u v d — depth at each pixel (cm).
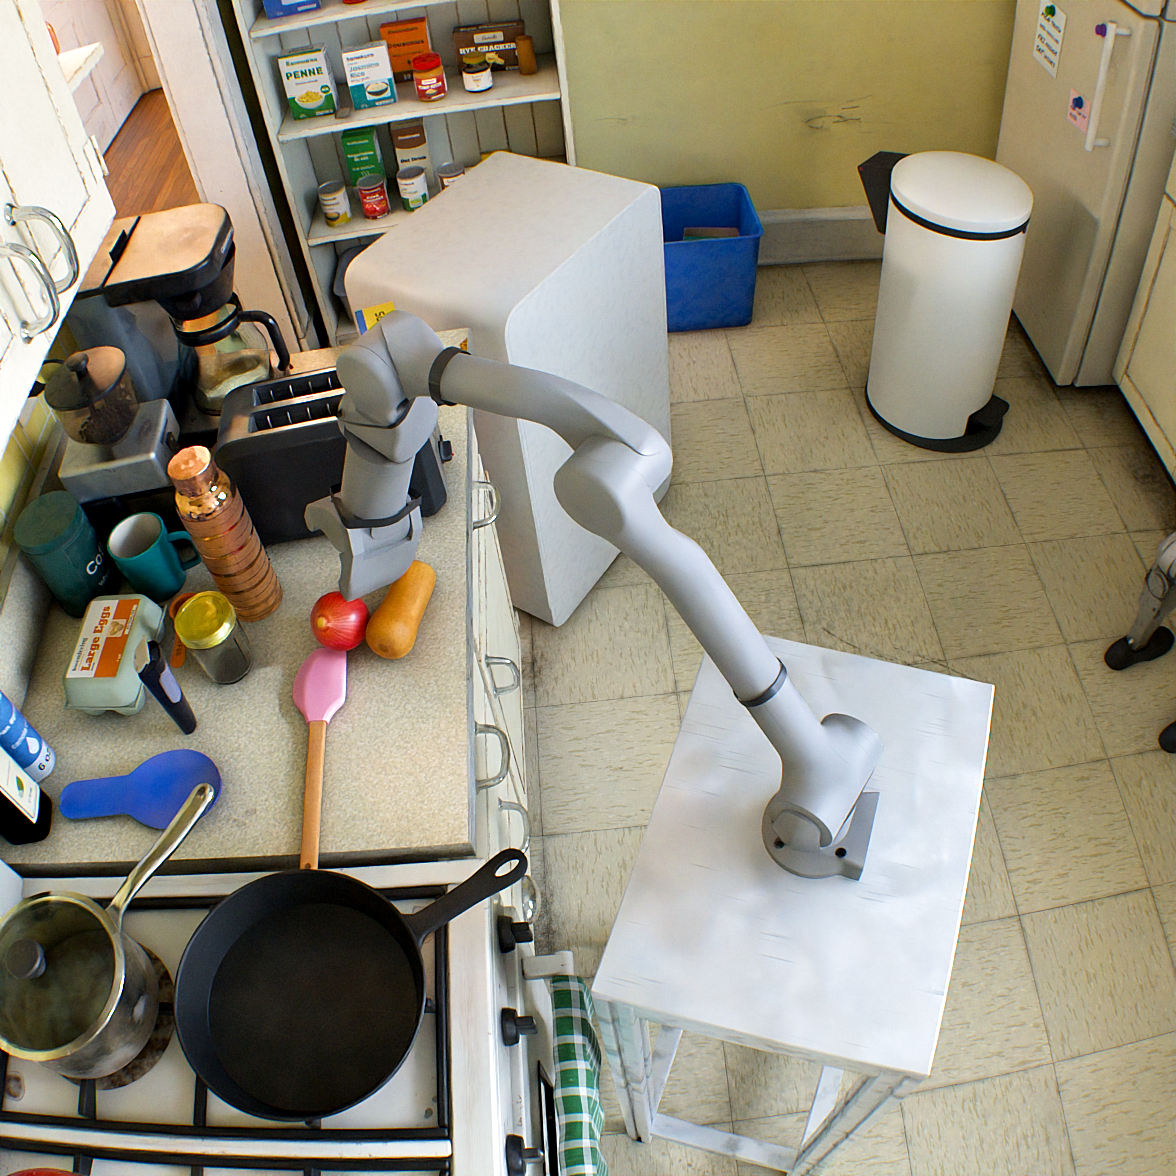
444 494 132.0
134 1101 91.6
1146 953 172.5
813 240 309.4
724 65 262.7
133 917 104.7
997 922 181.7
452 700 116.3
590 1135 101.9
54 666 125.1
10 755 108.9
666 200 291.4
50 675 124.2
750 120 276.8
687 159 286.9
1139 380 241.5
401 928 94.8
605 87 267.3
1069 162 230.2
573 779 211.7
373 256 181.8
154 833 108.8
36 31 76.8
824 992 88.9
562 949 189.2
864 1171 156.6
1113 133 204.5
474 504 160.8
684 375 285.2
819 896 94.8
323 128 239.7
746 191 284.9
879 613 229.2
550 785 211.3
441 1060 91.9
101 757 115.7
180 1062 94.1
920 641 223.4
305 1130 88.2
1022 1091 160.8
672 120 276.4
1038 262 261.9
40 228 79.8
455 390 79.3
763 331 294.6
